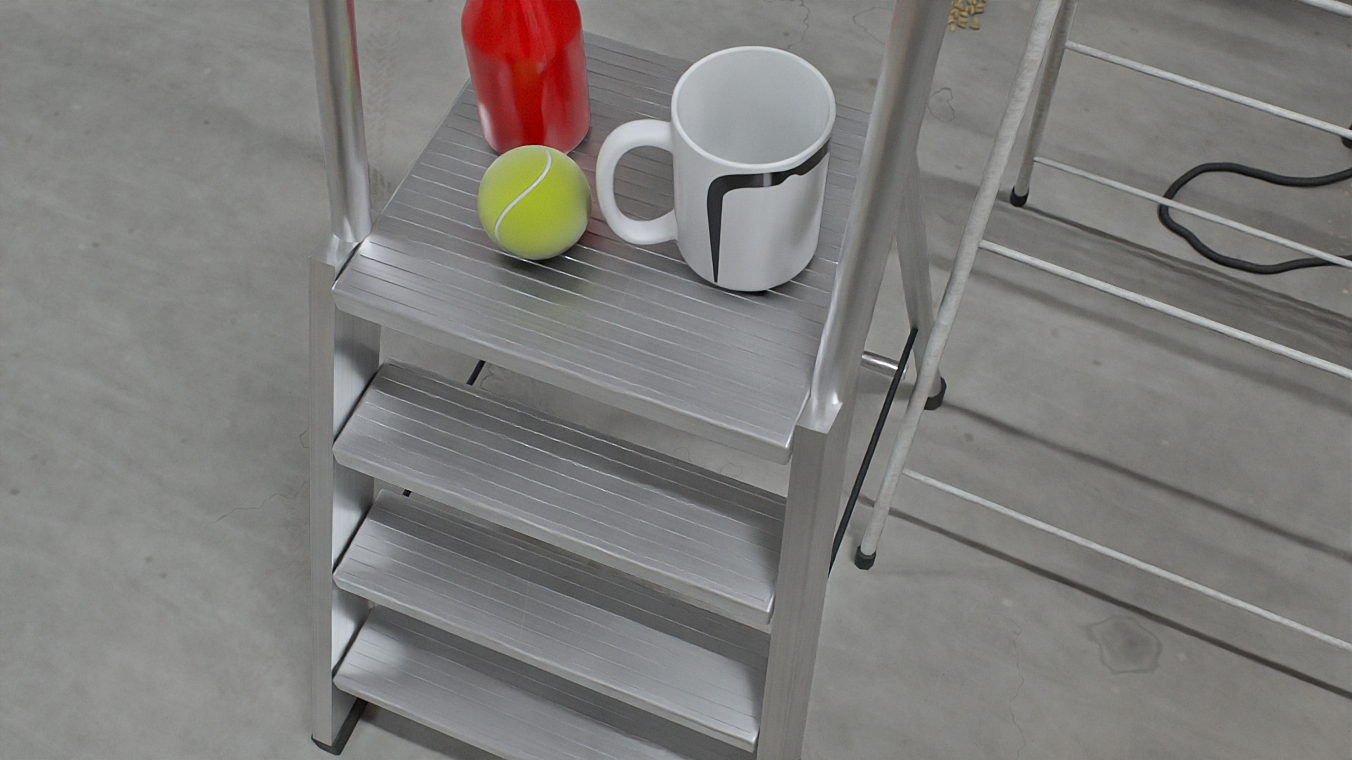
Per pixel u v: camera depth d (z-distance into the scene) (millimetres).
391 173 1511
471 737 1041
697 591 826
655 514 847
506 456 870
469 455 869
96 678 1205
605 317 765
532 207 735
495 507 851
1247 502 1283
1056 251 1443
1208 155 1511
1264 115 1542
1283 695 1183
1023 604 1232
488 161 828
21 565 1265
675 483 858
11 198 1501
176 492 1304
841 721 1177
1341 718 1171
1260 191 1483
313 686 1089
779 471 1308
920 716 1179
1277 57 1590
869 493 1294
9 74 1602
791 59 708
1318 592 1234
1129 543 1262
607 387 744
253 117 1559
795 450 730
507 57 744
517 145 807
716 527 840
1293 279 1420
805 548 773
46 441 1335
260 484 1307
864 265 664
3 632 1229
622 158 828
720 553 832
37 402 1359
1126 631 1217
